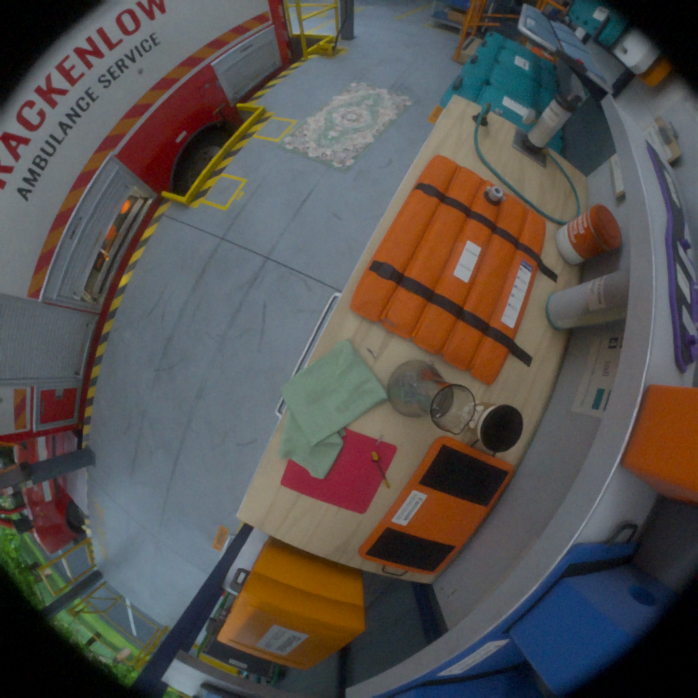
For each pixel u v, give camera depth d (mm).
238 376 1477
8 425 584
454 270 579
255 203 1556
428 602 484
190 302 1509
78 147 644
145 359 1481
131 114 855
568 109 378
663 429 103
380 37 1758
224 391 1470
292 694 112
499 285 579
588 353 494
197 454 1438
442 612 407
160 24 406
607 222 424
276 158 1584
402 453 573
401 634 452
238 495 1420
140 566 1323
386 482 559
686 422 79
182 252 1534
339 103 1622
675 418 93
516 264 583
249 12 819
